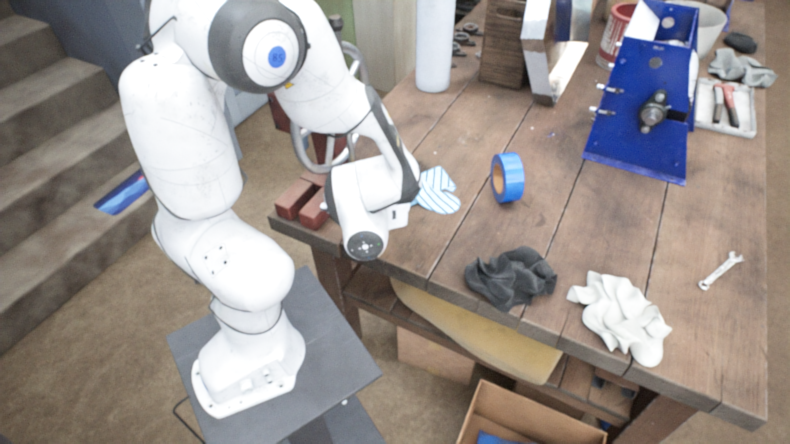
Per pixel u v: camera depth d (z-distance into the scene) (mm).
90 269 2151
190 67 508
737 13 2061
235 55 458
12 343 1941
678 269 1105
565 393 1337
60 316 2050
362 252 843
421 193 1289
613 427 1428
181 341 976
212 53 466
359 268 1646
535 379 1256
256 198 2545
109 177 2405
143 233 2350
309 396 889
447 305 1333
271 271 634
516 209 1254
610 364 975
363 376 914
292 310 1022
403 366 1856
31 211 2117
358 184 827
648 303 999
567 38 1860
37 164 2214
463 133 1494
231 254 633
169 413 1746
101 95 2525
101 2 2121
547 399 1607
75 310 2070
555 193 1293
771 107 3038
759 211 1230
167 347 1935
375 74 3202
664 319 1013
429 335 1524
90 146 2303
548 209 1251
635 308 984
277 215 1257
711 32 1691
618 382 1305
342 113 666
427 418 1714
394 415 1724
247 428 851
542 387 1400
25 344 1959
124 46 2267
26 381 1845
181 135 510
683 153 1270
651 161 1329
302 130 960
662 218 1221
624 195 1282
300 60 518
